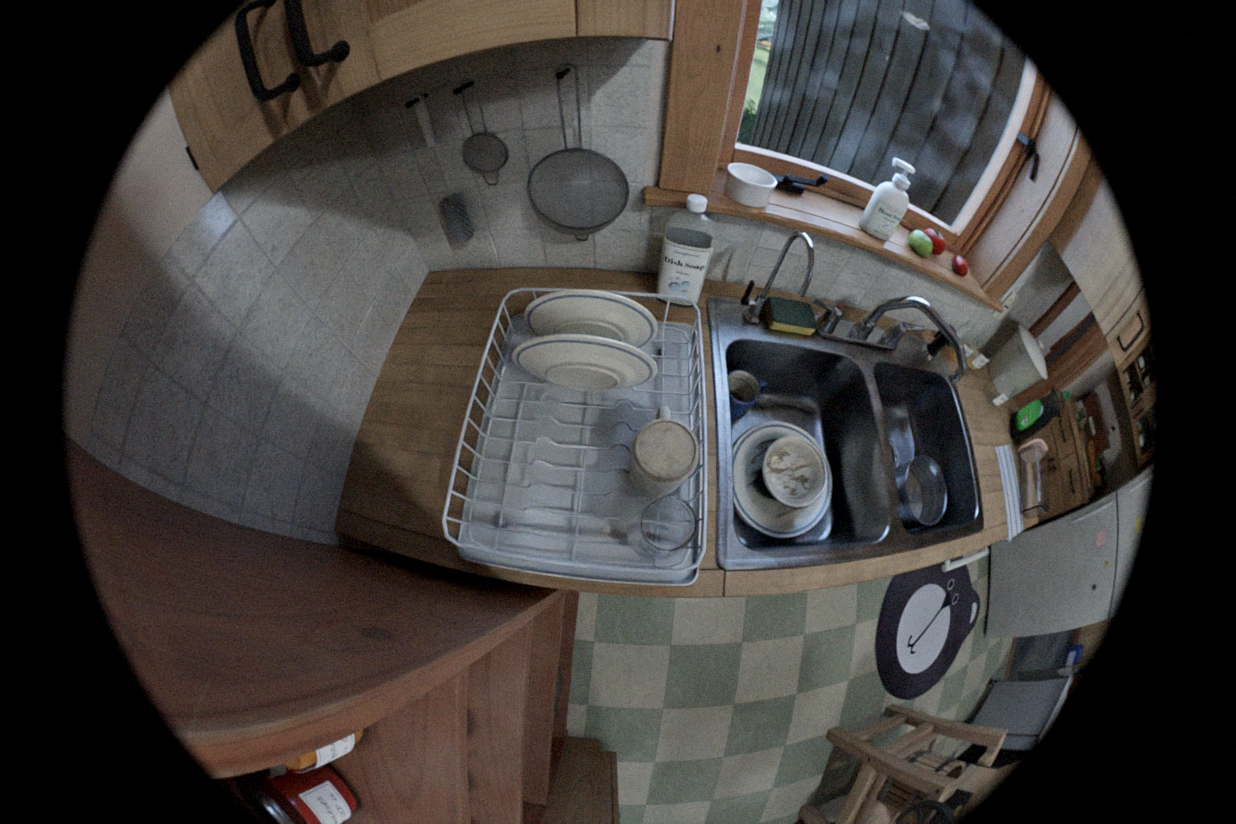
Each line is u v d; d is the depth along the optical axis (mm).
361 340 518
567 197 535
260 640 69
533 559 349
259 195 211
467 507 473
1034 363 393
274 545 248
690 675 1043
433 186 498
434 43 102
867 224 464
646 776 808
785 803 617
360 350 519
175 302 129
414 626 196
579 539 436
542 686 617
